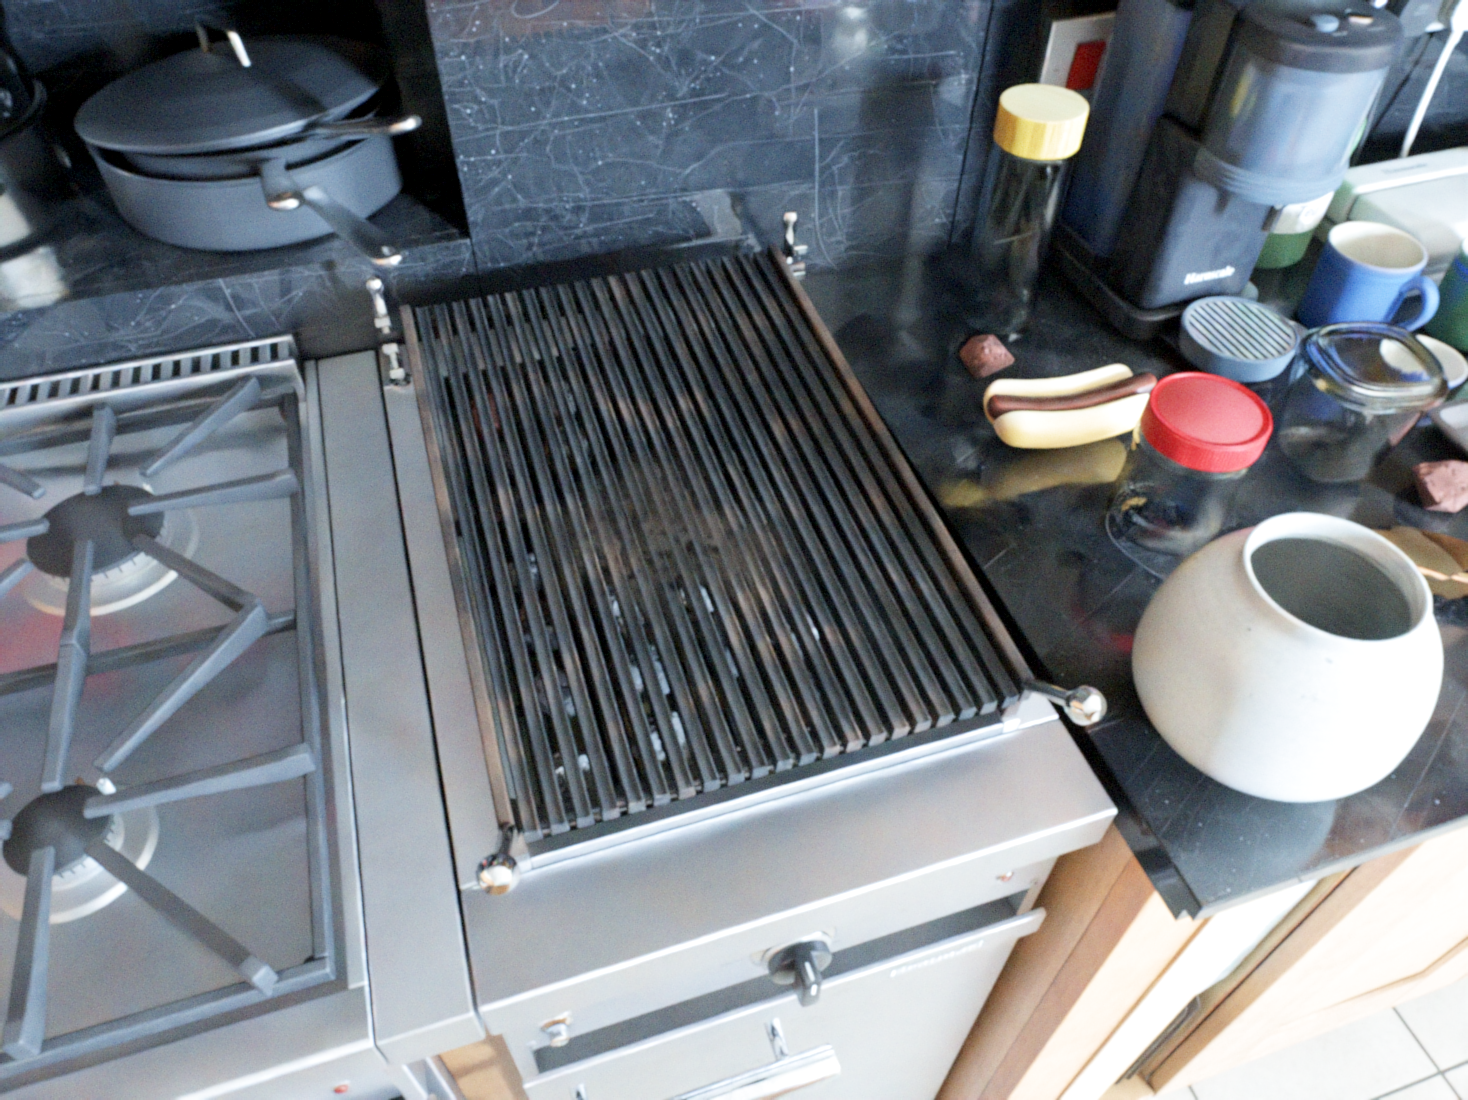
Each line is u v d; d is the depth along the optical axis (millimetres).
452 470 754
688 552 812
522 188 897
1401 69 1106
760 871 615
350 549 790
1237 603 586
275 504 838
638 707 631
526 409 797
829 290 1037
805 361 840
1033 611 757
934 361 959
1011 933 780
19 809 653
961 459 868
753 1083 735
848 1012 834
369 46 963
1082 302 1026
